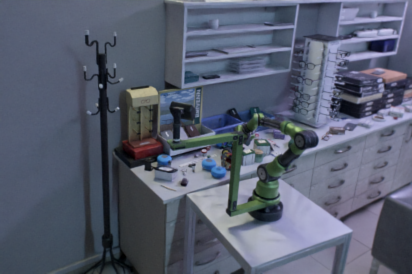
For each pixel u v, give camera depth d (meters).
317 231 1.728
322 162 2.700
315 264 2.718
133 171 2.206
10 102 1.996
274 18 2.870
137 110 2.313
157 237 2.143
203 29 2.391
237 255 1.597
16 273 2.303
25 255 2.301
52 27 2.004
